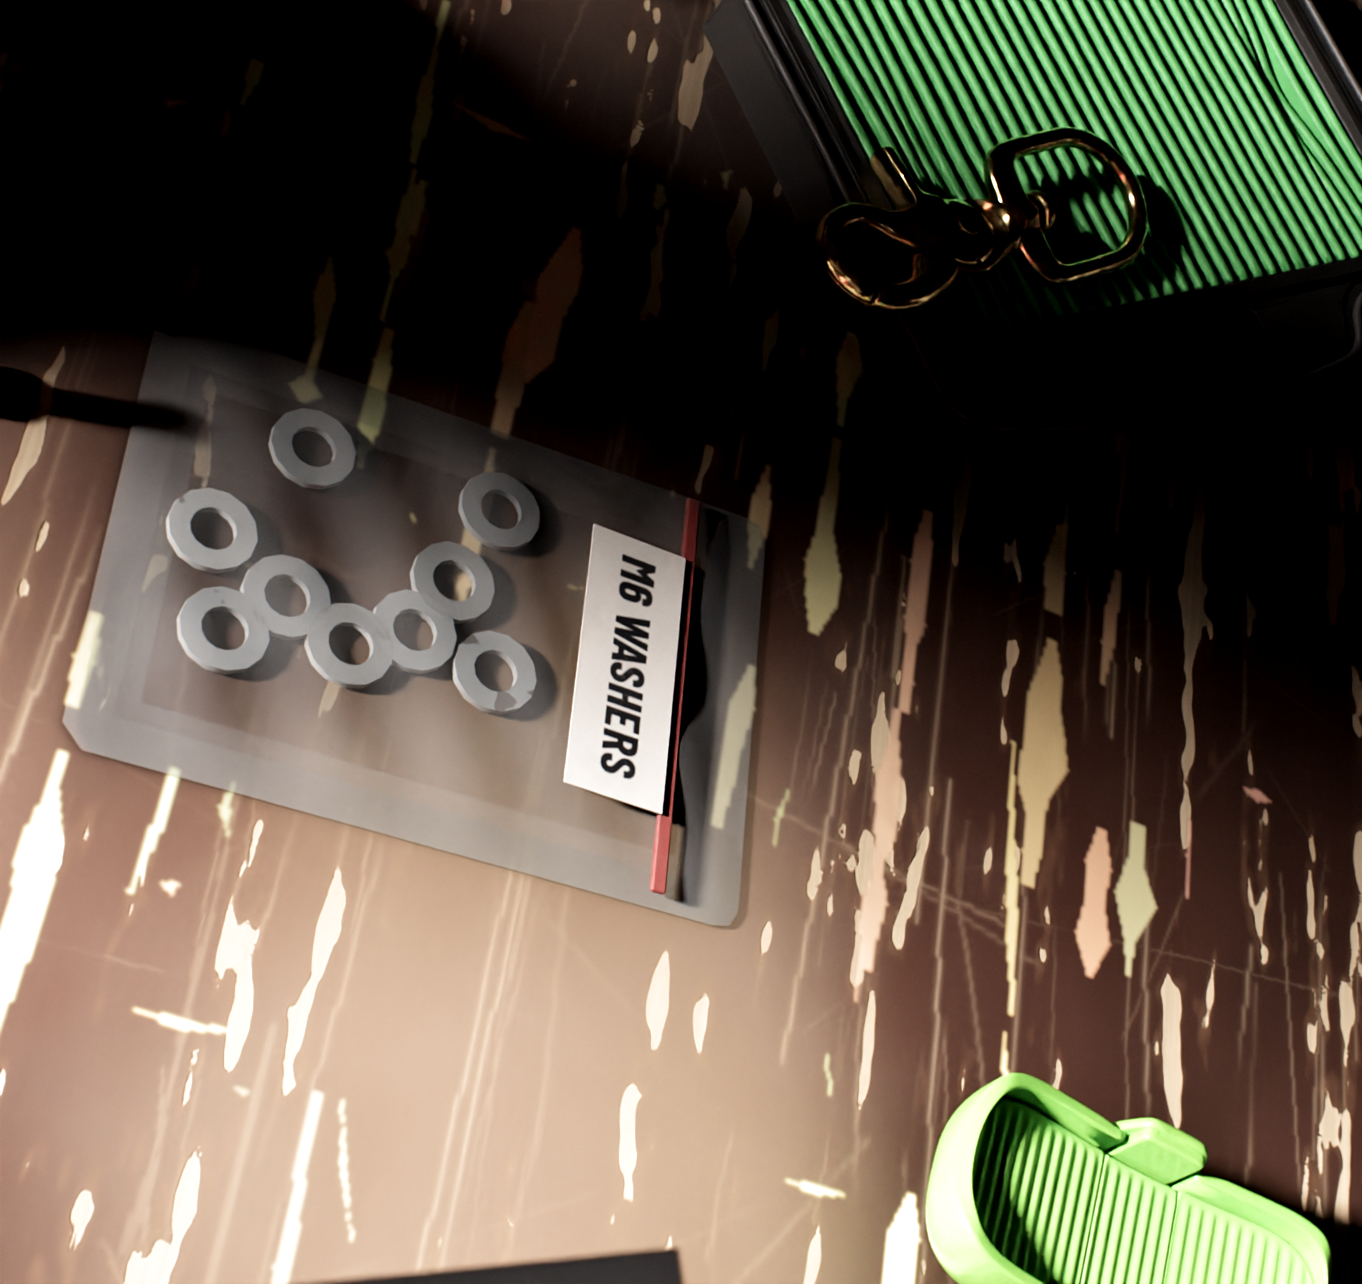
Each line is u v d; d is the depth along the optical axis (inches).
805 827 19.51
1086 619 21.94
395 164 20.39
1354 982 21.61
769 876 19.14
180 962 16.57
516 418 19.87
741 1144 18.02
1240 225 24.02
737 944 18.74
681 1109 17.91
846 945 19.21
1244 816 21.83
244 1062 16.49
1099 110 23.72
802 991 18.84
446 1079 17.13
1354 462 24.62
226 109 19.80
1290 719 22.63
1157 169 23.67
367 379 19.33
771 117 22.34
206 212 19.28
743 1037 18.41
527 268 20.59
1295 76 25.38
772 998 18.68
